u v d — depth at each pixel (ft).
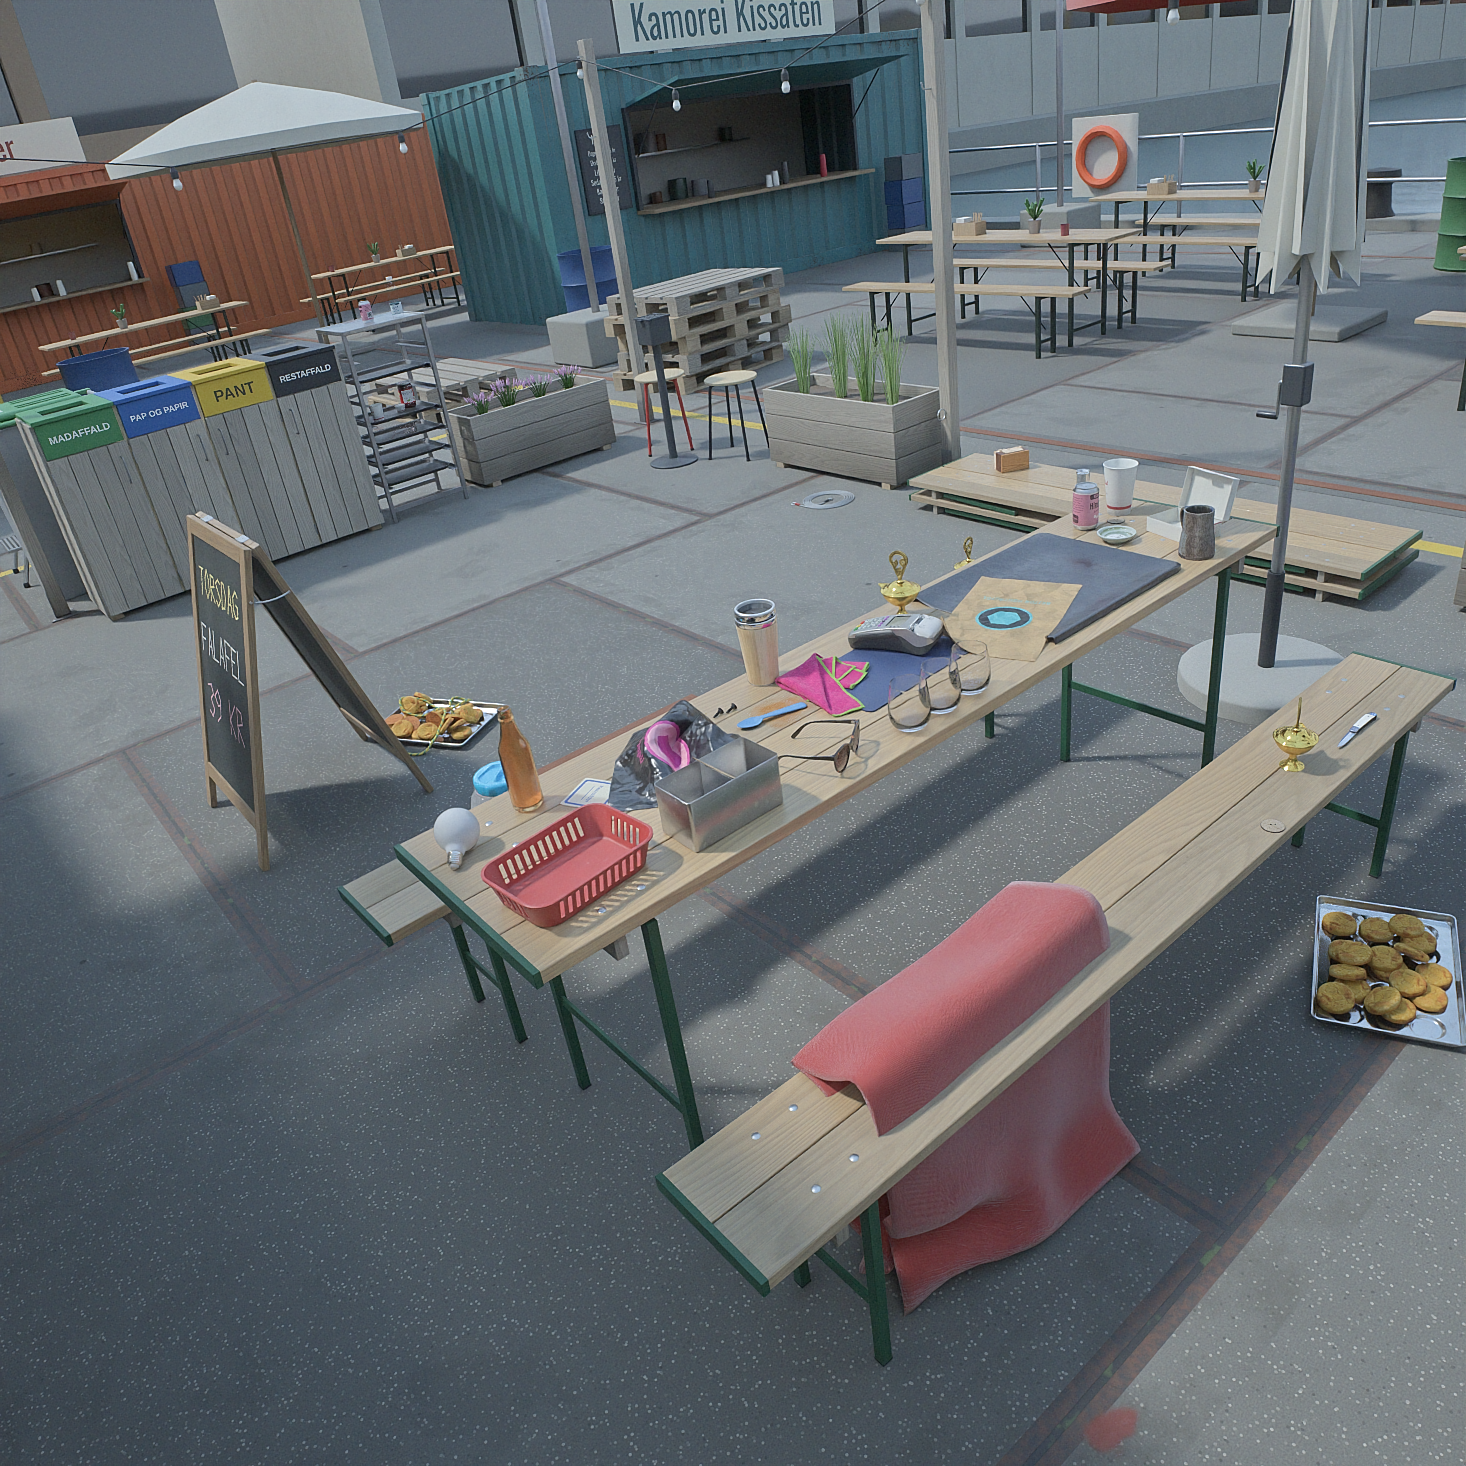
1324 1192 6.483
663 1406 5.914
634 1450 5.724
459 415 22.068
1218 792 7.558
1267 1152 6.785
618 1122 7.708
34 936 10.602
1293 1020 7.680
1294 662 11.572
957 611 8.295
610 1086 8.012
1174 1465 5.298
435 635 15.960
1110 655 12.760
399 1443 5.897
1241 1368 5.661
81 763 13.839
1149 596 8.128
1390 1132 6.772
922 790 10.840
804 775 6.595
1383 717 8.092
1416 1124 6.792
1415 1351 5.589
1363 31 8.549
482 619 16.257
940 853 9.922
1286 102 8.949
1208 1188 6.628
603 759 7.074
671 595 16.098
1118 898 6.749
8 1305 6.937
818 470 20.545
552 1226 7.023
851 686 7.424
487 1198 7.276
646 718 12.870
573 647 14.936
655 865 5.997
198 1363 6.446
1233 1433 5.385
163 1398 6.268
